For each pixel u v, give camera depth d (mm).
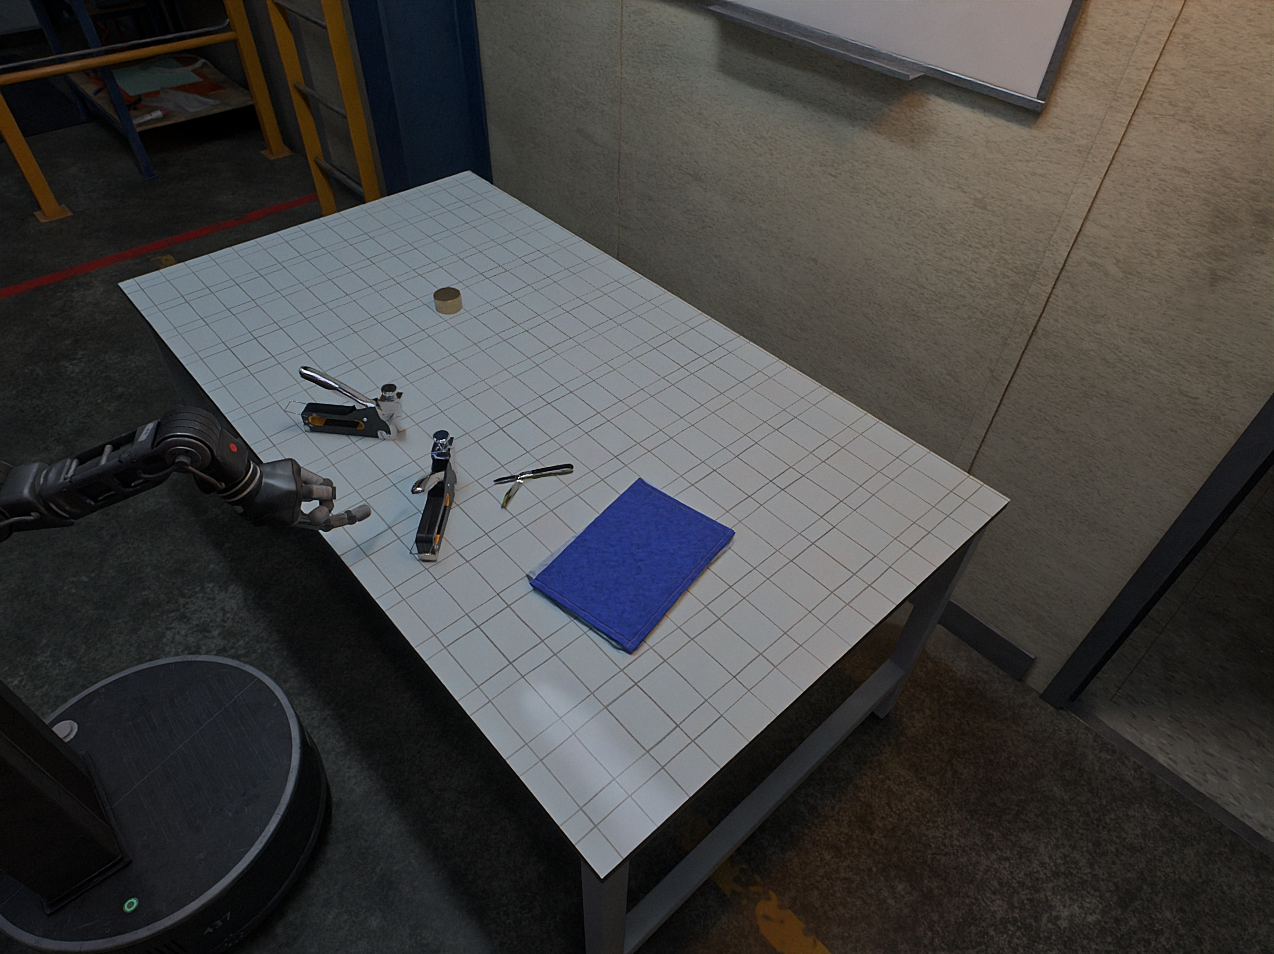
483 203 1991
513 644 1089
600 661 1074
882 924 1506
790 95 1612
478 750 1726
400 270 1758
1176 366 1304
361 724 1761
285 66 2872
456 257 1804
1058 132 1272
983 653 1926
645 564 1174
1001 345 1521
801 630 1118
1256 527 2259
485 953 1453
